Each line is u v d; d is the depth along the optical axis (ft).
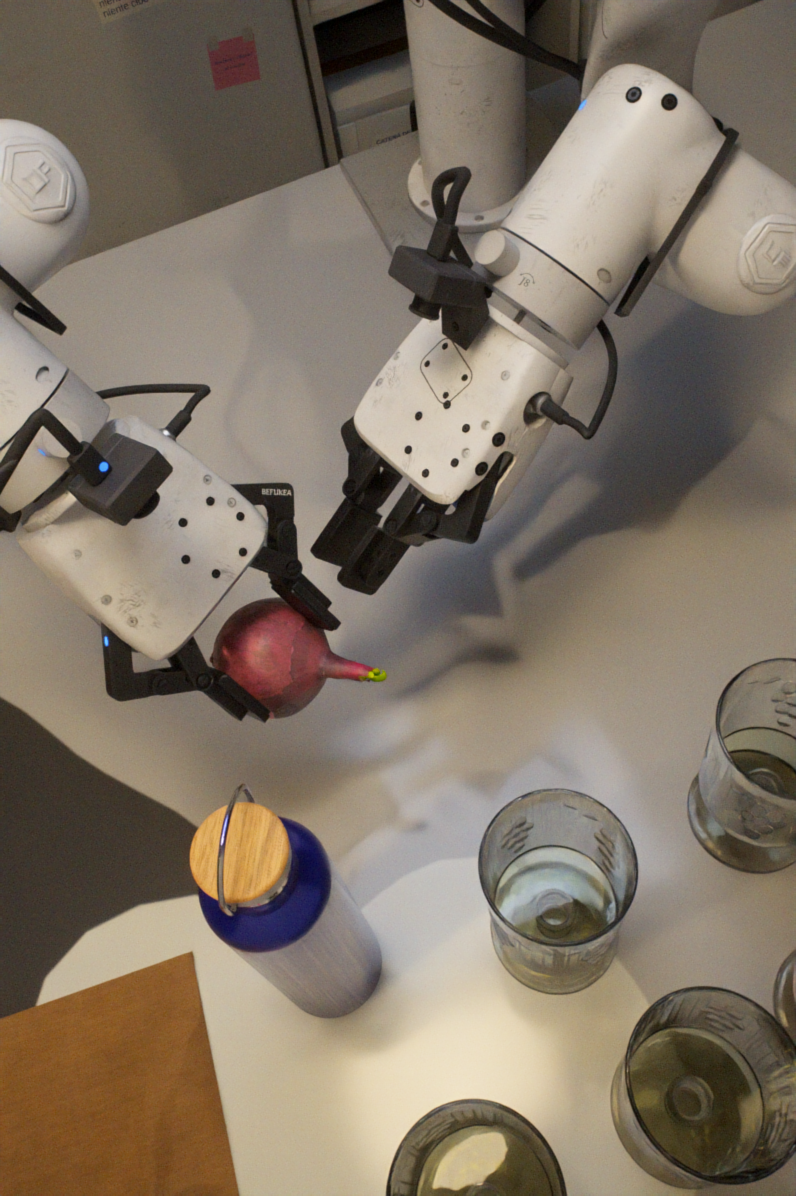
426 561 2.780
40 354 1.732
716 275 1.926
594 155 1.828
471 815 2.439
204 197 6.292
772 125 3.401
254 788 2.534
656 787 2.420
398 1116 2.161
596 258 1.861
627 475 2.833
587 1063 2.166
